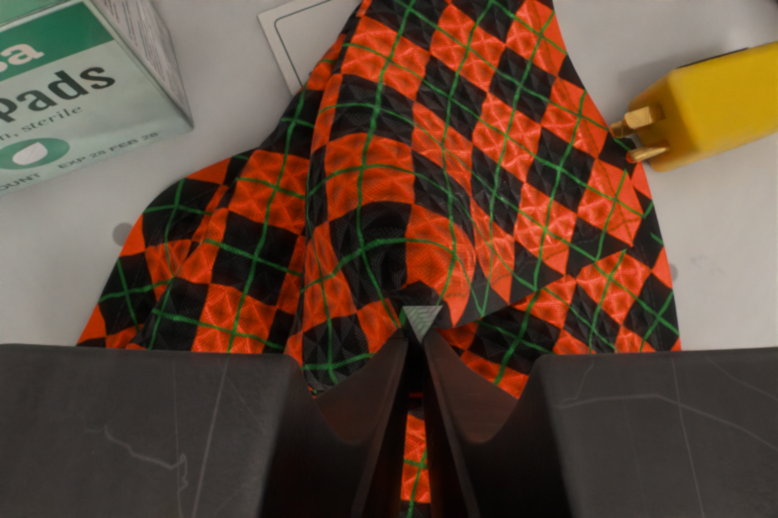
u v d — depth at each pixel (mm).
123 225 218
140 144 217
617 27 239
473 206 186
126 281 212
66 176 219
